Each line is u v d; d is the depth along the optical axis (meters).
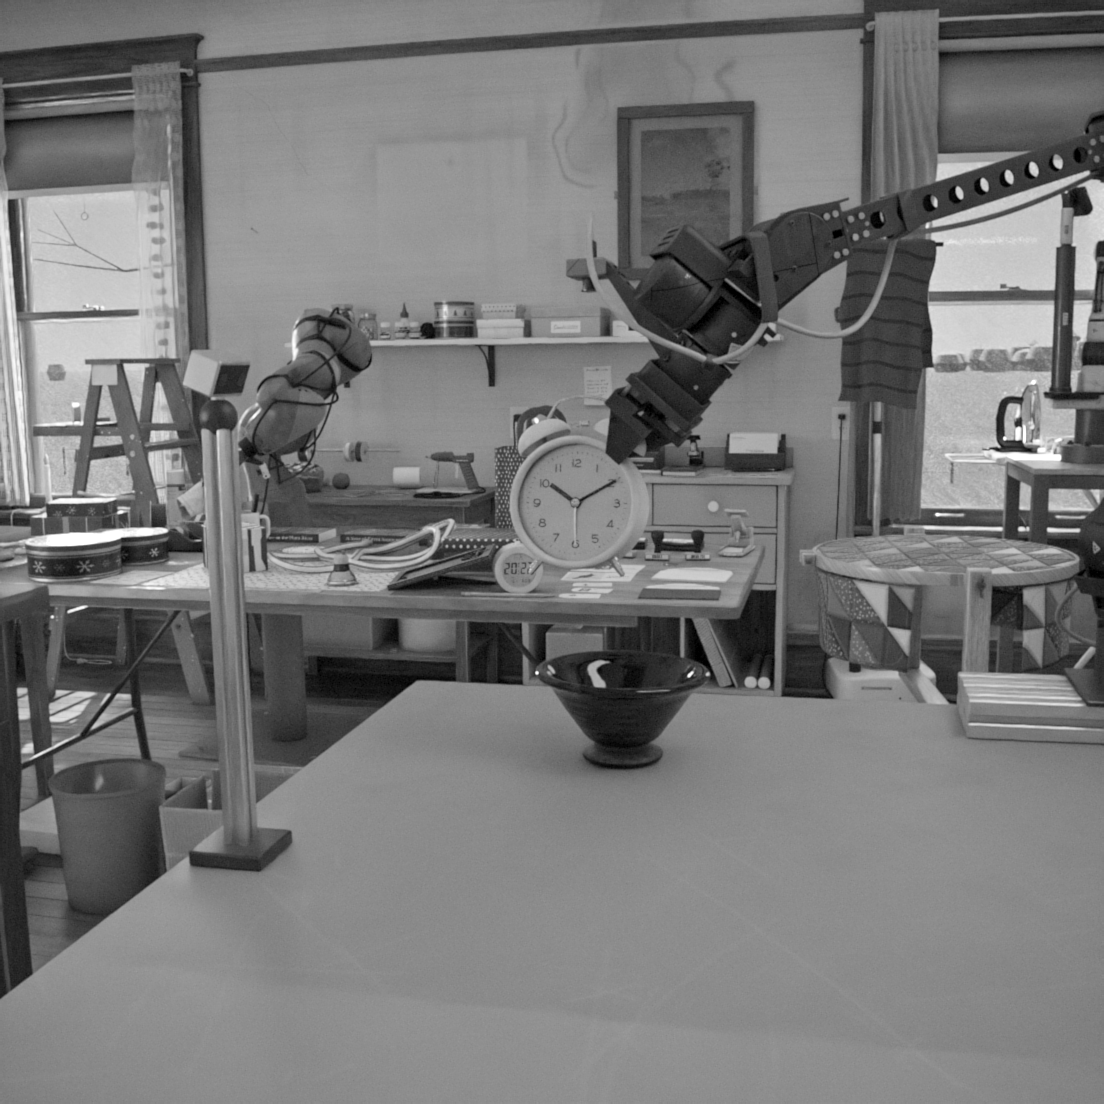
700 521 4.057
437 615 2.437
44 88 4.780
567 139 4.393
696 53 4.253
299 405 3.170
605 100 4.344
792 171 4.243
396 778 1.160
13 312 4.917
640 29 4.258
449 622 4.410
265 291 4.726
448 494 4.307
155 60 4.663
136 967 0.794
